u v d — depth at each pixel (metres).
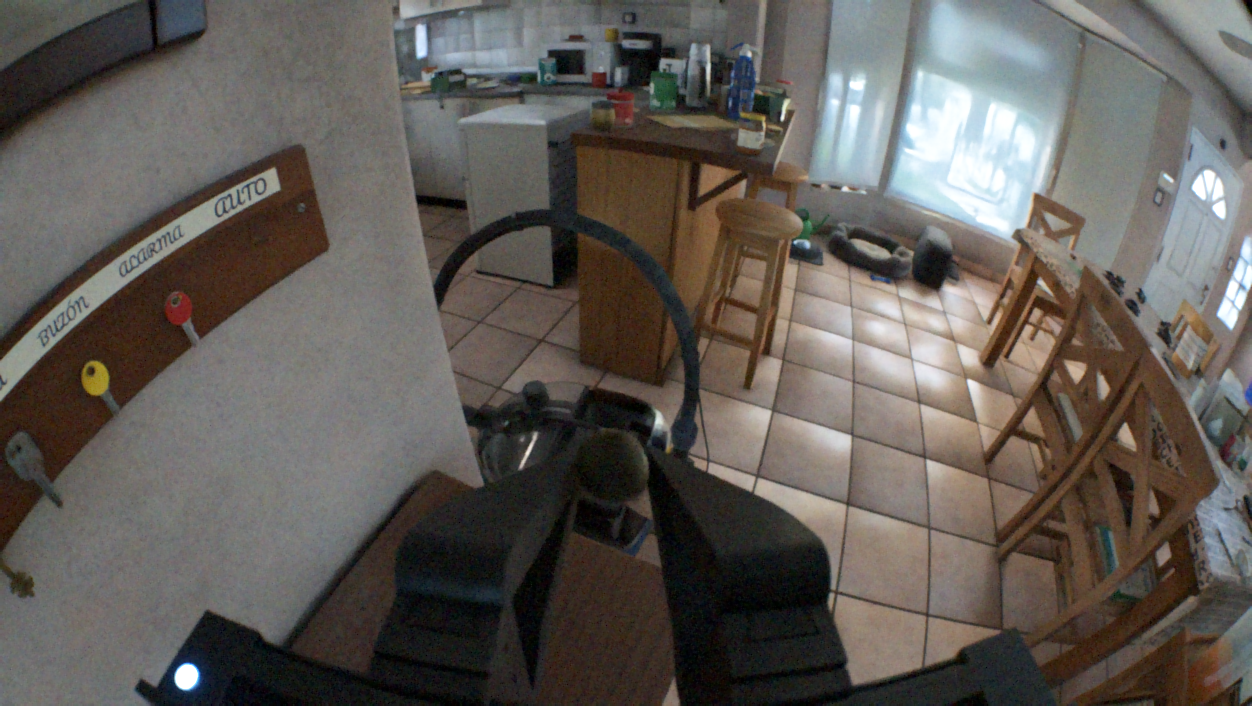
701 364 1.897
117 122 0.127
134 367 0.175
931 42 1.957
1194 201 0.901
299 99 0.238
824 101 2.324
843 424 1.629
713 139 1.289
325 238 0.292
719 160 1.170
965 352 1.995
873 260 2.576
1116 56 1.008
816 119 2.442
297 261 0.275
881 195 2.843
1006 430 1.324
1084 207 1.805
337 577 0.407
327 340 0.339
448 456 0.561
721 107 1.711
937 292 2.483
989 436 1.538
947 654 0.905
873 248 2.734
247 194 0.220
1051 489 0.944
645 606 0.393
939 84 2.109
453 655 0.058
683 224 1.400
